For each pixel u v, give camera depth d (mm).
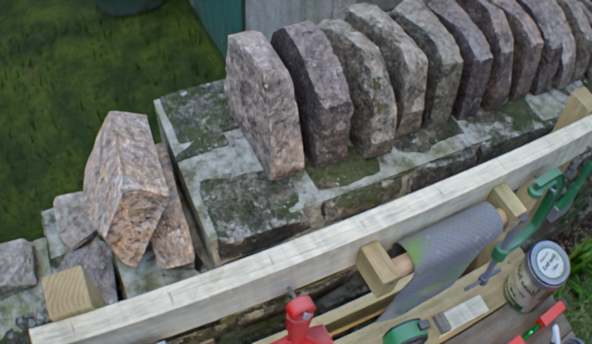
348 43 870
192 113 982
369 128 876
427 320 777
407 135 969
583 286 1573
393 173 908
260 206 838
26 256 1066
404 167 919
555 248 813
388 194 910
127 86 2269
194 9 2751
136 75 2326
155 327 418
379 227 470
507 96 1033
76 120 2105
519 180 570
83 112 2141
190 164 900
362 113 884
